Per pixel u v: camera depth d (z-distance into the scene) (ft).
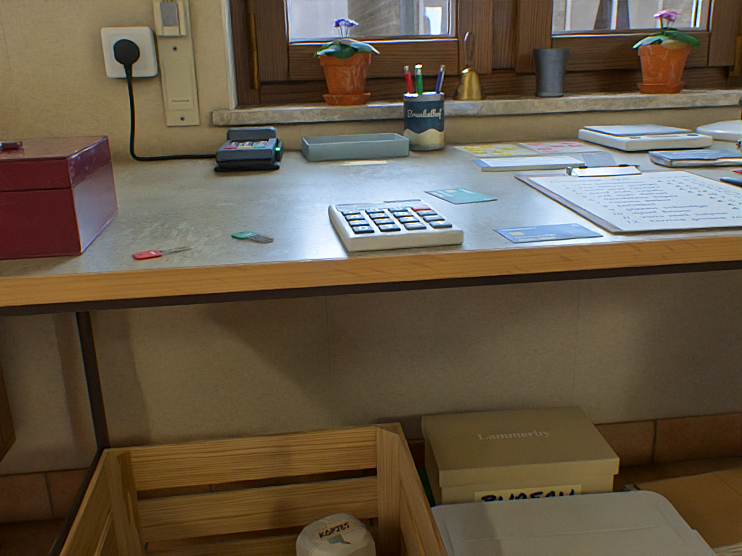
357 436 4.039
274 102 4.703
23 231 2.031
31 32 4.023
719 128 4.169
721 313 5.062
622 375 5.120
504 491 4.114
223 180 3.299
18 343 4.545
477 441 4.314
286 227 2.344
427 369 4.929
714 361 5.173
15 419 4.694
